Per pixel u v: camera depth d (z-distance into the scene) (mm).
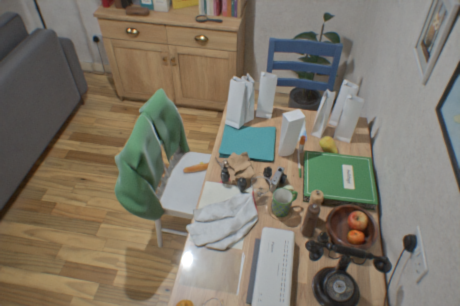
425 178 1150
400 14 1659
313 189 1552
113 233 2282
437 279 986
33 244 2225
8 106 2162
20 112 2271
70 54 2704
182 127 2041
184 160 2092
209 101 2950
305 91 2920
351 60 2764
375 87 1931
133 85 2977
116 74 2914
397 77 1577
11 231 2283
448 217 972
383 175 1587
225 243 1404
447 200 990
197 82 2841
